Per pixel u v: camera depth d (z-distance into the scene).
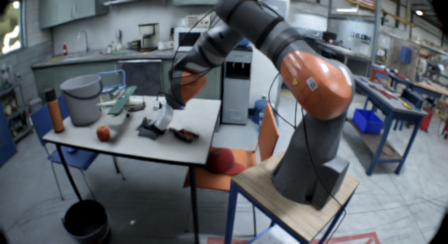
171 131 1.105
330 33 5.766
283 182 0.689
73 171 1.777
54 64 2.326
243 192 0.731
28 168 1.673
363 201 1.550
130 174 1.849
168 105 1.038
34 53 2.381
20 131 2.142
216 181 1.216
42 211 1.257
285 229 0.594
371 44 3.803
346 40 5.080
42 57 2.594
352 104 3.699
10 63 1.899
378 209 1.434
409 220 1.228
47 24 2.314
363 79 2.254
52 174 1.680
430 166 1.859
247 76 2.522
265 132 1.253
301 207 0.638
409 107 1.492
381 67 2.929
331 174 0.592
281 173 0.706
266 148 1.161
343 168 0.578
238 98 2.596
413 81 2.312
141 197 1.615
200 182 1.199
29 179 1.536
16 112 1.973
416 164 1.940
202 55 0.798
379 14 3.333
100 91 1.159
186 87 0.906
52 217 1.239
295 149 0.649
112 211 1.440
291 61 0.553
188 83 0.836
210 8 2.447
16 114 1.962
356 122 2.411
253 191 0.710
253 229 1.396
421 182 1.629
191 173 0.972
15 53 1.959
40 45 2.479
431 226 1.070
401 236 1.110
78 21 2.598
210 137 1.069
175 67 0.918
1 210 1.073
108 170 1.864
